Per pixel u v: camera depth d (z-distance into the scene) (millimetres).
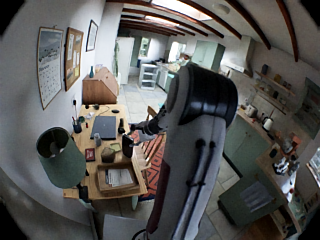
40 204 170
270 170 675
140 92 3838
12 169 91
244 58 1723
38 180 232
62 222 253
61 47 437
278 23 485
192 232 128
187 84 131
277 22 484
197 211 127
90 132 893
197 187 129
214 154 134
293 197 575
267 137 1235
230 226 864
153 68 4161
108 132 926
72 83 789
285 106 1202
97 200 963
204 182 126
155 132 519
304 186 532
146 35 4593
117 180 616
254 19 796
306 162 667
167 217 132
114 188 535
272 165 729
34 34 145
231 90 137
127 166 728
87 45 1018
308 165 622
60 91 585
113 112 1207
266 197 570
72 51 646
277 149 838
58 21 276
